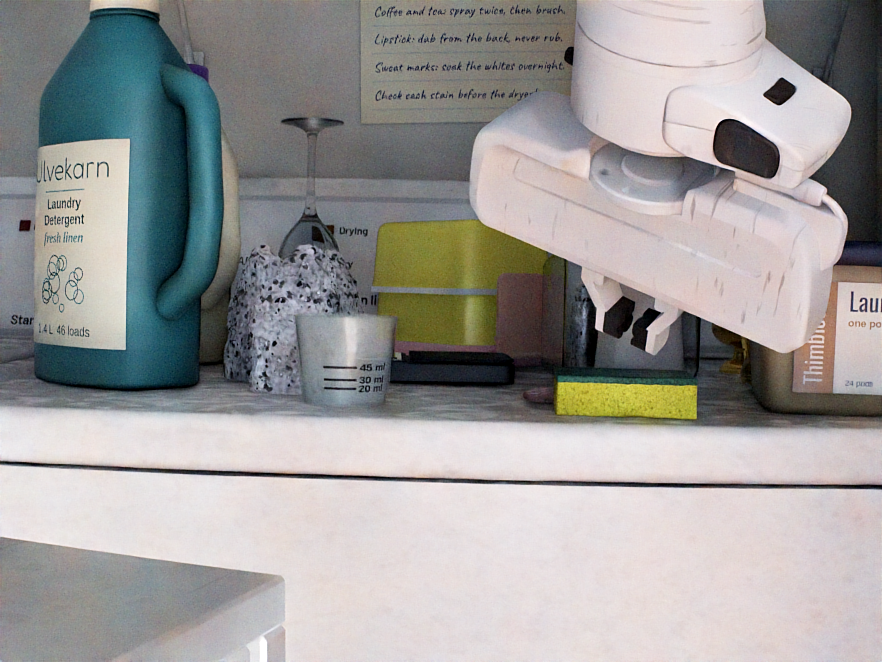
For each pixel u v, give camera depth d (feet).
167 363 2.473
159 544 2.097
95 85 2.408
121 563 1.215
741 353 3.306
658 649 2.095
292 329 2.456
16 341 3.589
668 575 2.087
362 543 2.091
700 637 2.093
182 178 2.475
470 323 3.155
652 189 1.906
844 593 2.085
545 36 4.488
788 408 2.286
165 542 2.096
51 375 2.525
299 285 2.484
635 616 2.092
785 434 2.076
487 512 2.085
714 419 2.192
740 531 2.081
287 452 2.084
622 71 1.705
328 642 2.103
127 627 0.994
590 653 2.097
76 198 2.445
